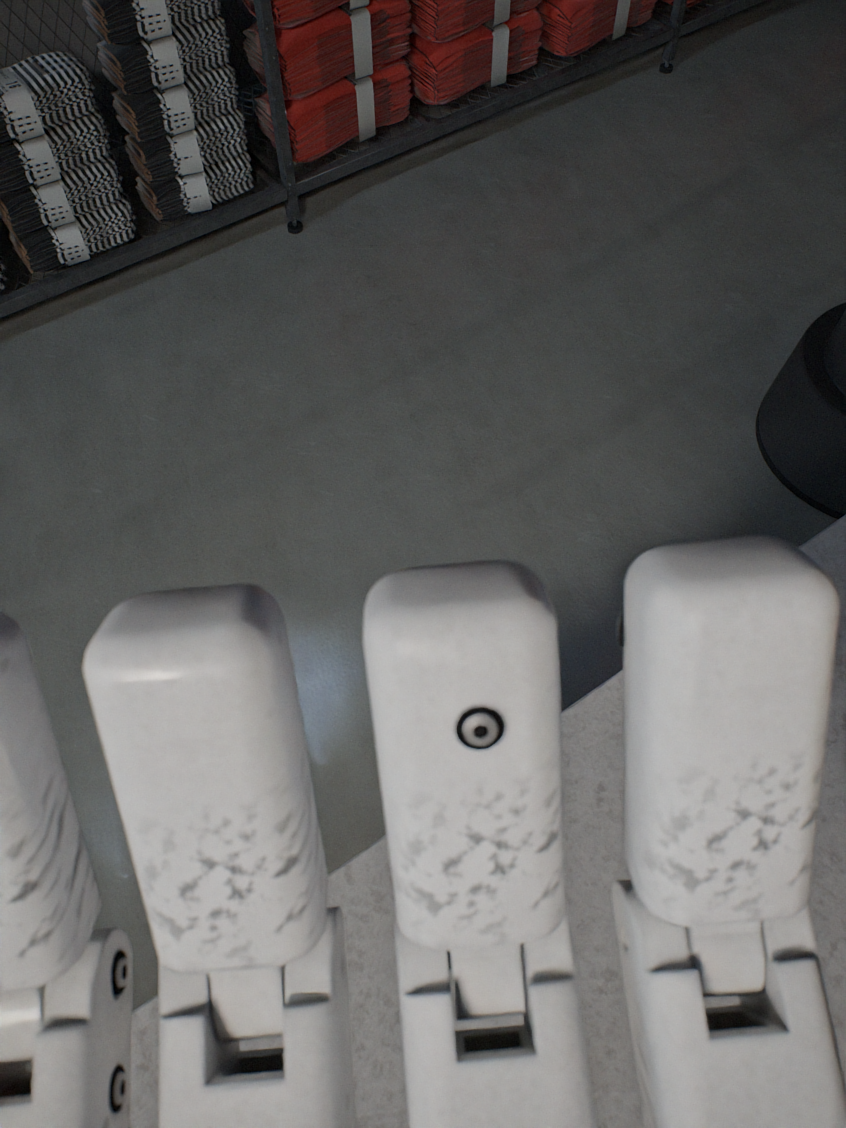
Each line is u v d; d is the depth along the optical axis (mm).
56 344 1933
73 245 1853
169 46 1695
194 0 1669
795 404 1606
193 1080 72
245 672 62
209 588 69
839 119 2370
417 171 2270
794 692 63
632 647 68
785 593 61
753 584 62
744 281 2015
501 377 1858
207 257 2091
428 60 2102
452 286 2021
